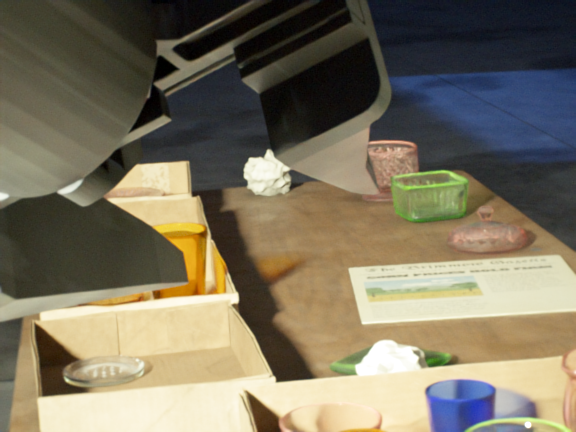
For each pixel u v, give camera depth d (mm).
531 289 2065
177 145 8097
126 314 1862
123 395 1570
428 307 2009
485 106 8783
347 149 369
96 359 1863
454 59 11015
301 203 2711
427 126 8220
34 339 1764
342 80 357
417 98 9247
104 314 1857
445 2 15719
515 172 6855
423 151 7499
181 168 2833
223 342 1886
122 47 346
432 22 13757
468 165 7080
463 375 1530
